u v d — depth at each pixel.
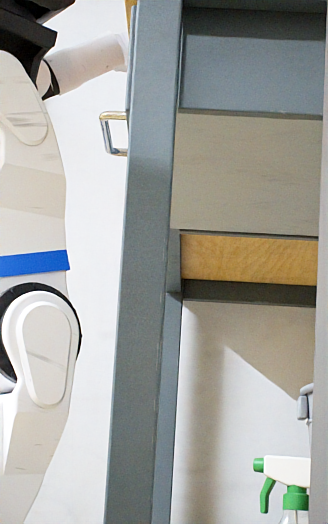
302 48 1.268
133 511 1.141
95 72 2.382
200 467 2.753
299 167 1.435
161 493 2.665
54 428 1.859
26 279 1.900
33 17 1.974
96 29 2.937
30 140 1.894
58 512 2.741
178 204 1.621
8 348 1.833
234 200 1.586
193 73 1.265
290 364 2.789
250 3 1.245
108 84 2.912
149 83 1.213
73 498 2.746
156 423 1.156
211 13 1.276
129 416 1.157
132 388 1.161
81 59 2.363
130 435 1.153
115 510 1.142
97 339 2.807
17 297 1.874
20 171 1.893
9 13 1.929
